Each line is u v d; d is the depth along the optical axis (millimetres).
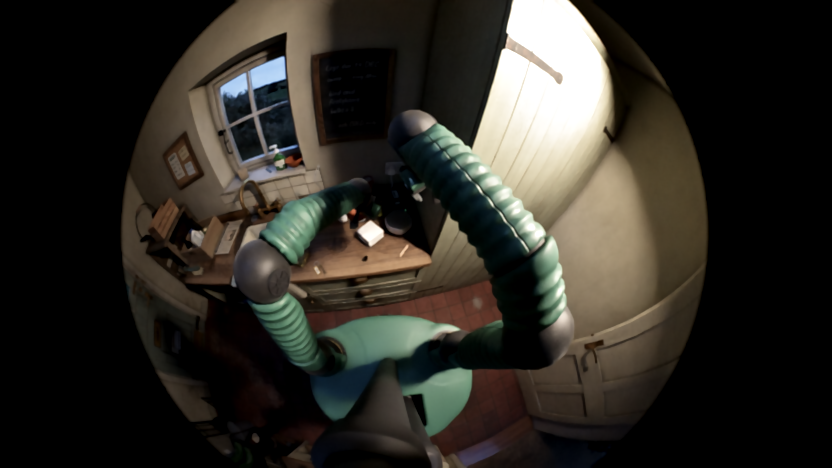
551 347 101
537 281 110
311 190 924
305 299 987
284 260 184
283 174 746
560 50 133
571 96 254
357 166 905
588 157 493
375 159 901
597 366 375
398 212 931
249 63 250
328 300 1078
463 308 1581
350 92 553
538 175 548
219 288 805
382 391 108
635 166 299
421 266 852
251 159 736
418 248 890
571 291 863
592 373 387
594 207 663
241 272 128
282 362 958
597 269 657
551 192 669
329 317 1355
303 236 215
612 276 533
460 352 287
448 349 354
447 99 458
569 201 804
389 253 850
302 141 671
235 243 711
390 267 804
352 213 709
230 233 725
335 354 386
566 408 432
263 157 764
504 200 134
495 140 396
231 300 879
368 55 426
